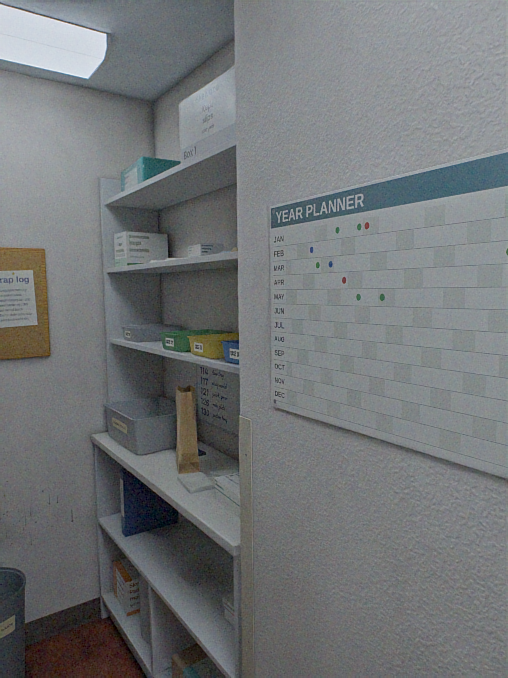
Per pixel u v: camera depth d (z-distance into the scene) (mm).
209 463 1896
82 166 2192
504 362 656
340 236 888
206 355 1583
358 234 852
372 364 845
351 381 889
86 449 2296
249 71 1091
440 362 735
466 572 729
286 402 1050
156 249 2223
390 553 847
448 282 716
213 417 2038
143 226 2348
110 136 2251
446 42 700
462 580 735
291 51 972
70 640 2235
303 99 953
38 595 2224
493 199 653
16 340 2080
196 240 2089
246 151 1120
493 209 654
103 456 2323
